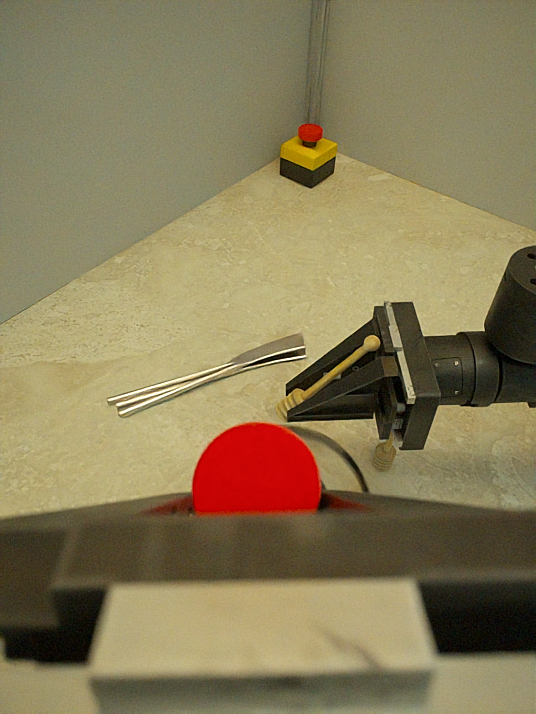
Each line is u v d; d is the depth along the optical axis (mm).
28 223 609
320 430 561
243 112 812
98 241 706
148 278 714
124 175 687
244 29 730
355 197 869
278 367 617
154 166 720
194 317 667
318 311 683
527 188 794
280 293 704
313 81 892
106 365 609
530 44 688
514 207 823
